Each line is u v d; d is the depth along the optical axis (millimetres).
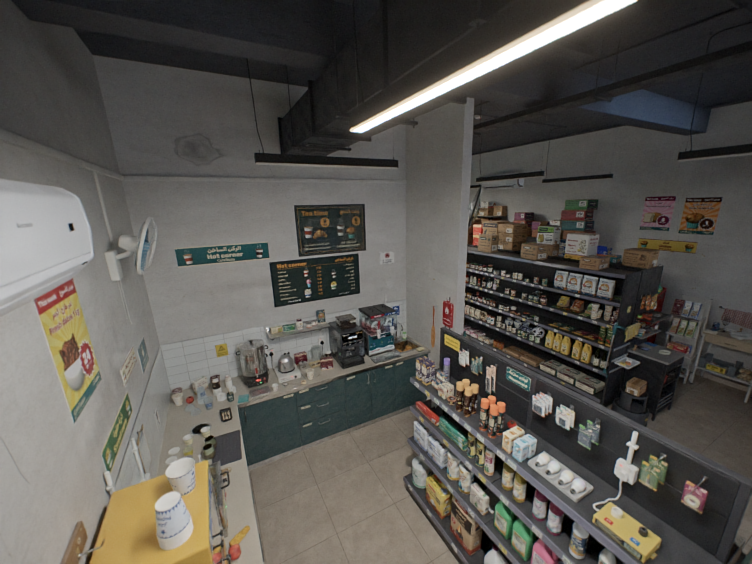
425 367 2761
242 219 3425
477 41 705
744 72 3300
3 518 892
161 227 3099
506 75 1347
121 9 1550
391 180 4138
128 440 1962
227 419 2968
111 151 2704
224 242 3392
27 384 1093
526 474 1876
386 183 4140
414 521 2937
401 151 4140
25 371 1094
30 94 1458
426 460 2836
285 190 3567
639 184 5553
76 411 1383
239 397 3316
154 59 2718
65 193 1098
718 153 2517
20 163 1279
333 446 3870
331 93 1985
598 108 3432
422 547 2715
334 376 3724
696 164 4882
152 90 2842
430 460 2825
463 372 2777
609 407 4477
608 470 1785
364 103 1195
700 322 4706
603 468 1809
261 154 2287
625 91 2509
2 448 932
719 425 4078
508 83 2777
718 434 3924
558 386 1997
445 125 3447
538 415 2148
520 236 5932
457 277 3641
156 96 2864
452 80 801
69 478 1251
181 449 2652
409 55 1258
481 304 6152
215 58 2725
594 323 4326
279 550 2716
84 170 1986
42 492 1076
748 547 2658
